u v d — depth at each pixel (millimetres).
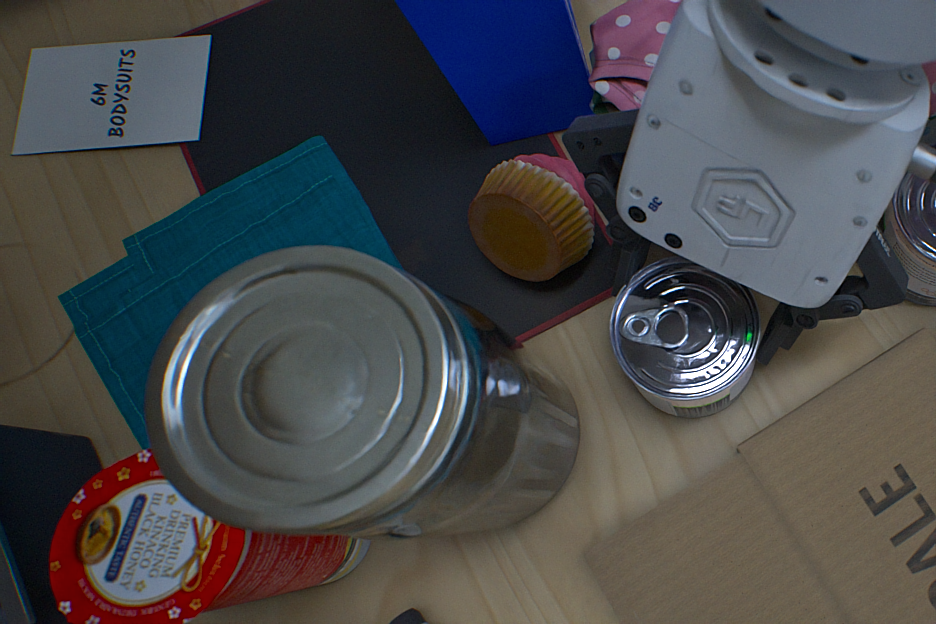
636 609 341
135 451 361
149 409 194
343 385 201
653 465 367
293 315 205
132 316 375
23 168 401
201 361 201
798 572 348
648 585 344
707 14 207
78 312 377
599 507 361
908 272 364
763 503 356
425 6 295
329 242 386
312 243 386
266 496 193
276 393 199
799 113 210
